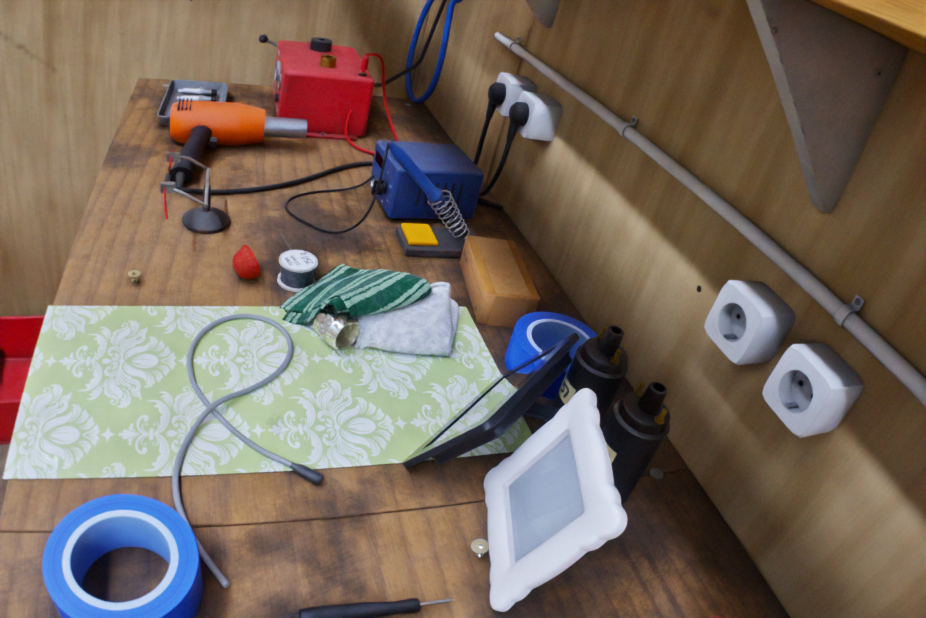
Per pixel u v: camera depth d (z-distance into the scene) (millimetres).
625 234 835
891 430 475
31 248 1560
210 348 674
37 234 1545
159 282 745
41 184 1472
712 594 560
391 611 469
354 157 1193
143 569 446
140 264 764
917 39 274
